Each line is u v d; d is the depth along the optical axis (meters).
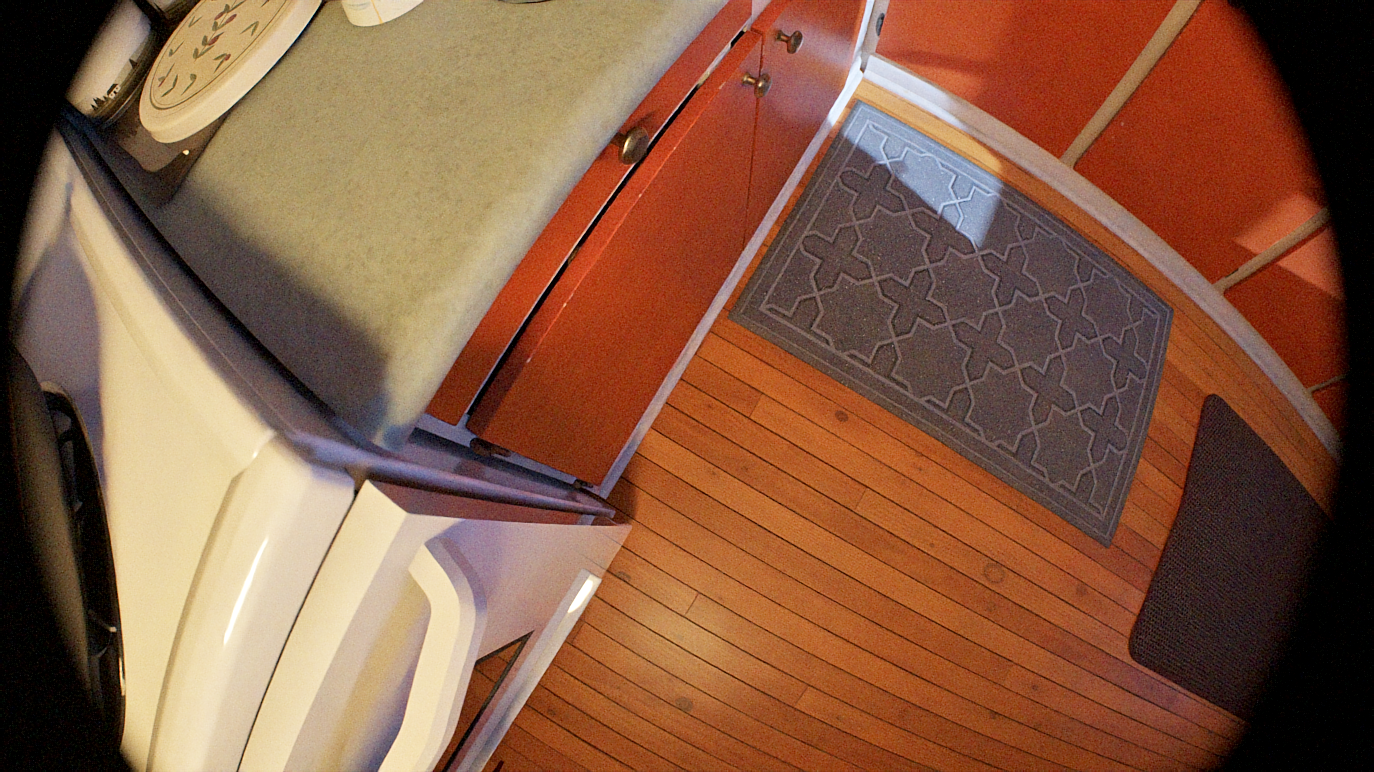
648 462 1.084
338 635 0.210
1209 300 1.066
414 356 0.262
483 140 0.287
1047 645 0.951
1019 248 1.143
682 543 1.047
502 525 0.342
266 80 0.319
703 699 0.976
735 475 1.071
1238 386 1.039
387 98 0.300
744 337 1.130
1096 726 0.889
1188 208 0.913
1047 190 1.181
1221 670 0.861
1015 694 0.932
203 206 0.295
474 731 0.605
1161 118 0.797
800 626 1.000
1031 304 1.112
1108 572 0.974
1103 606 0.957
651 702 0.979
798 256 1.157
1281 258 0.769
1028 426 1.054
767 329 1.125
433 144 0.288
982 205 1.170
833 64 0.929
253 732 0.197
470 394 0.411
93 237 0.213
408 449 0.338
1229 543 0.936
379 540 0.219
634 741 0.961
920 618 0.988
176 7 0.328
